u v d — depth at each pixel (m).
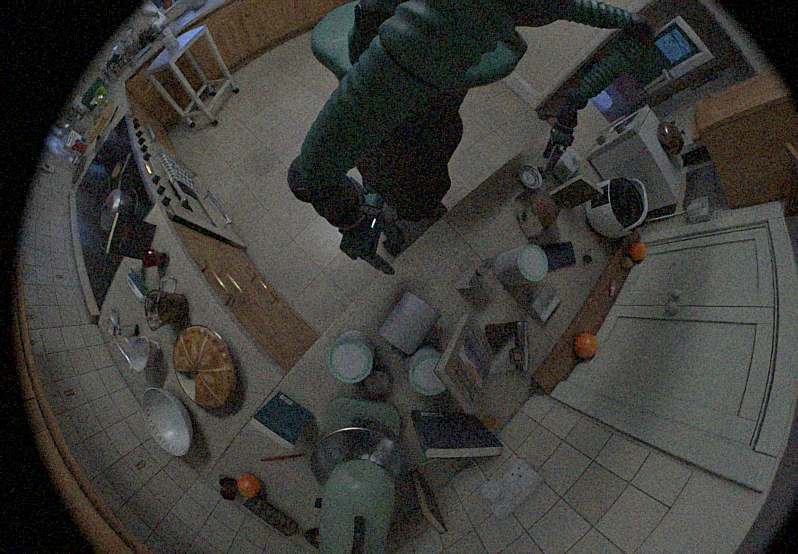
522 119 1.768
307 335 1.130
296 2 0.774
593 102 2.068
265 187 1.314
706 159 0.571
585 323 0.691
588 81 0.373
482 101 1.676
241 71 1.139
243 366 0.533
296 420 0.496
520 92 1.721
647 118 0.567
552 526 0.332
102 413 0.219
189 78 0.731
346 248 0.372
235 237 1.127
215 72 0.908
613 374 0.543
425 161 0.710
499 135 1.706
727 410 0.203
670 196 0.590
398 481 0.460
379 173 0.939
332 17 0.268
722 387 0.240
